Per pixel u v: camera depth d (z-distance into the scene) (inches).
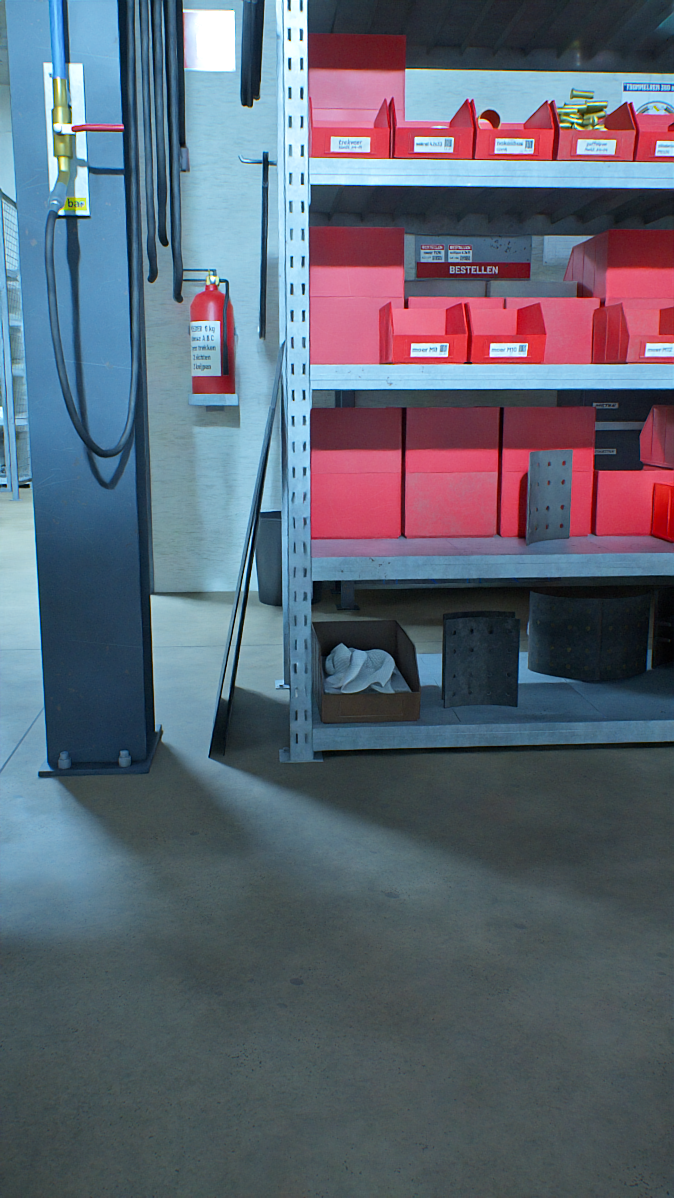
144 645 90.49
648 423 104.70
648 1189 39.69
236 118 147.81
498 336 81.12
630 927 59.06
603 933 58.41
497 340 81.24
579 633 99.30
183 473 156.27
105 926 59.27
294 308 79.11
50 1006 51.56
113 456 77.08
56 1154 41.56
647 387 82.33
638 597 99.77
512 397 157.81
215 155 148.50
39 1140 42.34
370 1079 46.02
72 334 78.27
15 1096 44.99
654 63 100.10
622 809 75.80
